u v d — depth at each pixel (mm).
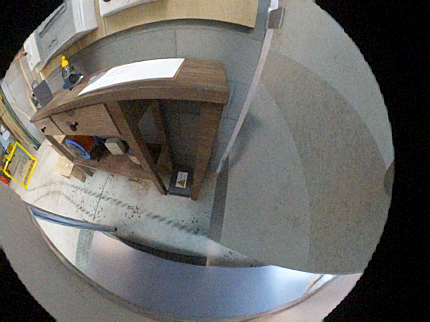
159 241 783
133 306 90
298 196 130
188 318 87
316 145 104
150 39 274
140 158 474
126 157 776
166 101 537
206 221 869
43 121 291
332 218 58
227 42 262
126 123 304
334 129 69
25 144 1451
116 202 919
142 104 397
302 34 59
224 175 720
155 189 995
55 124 318
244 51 276
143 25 217
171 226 846
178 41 284
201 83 199
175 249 756
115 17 149
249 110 421
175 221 867
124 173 714
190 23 217
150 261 529
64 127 332
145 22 199
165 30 244
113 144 687
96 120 293
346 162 52
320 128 95
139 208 907
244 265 670
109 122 298
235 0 100
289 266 90
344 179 53
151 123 682
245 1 93
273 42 171
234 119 565
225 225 463
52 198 843
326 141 85
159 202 940
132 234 794
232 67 345
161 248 755
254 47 249
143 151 445
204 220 873
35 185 877
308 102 113
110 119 287
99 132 345
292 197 143
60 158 852
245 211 314
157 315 84
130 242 759
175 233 820
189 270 511
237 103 482
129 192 972
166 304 377
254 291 399
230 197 501
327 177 80
